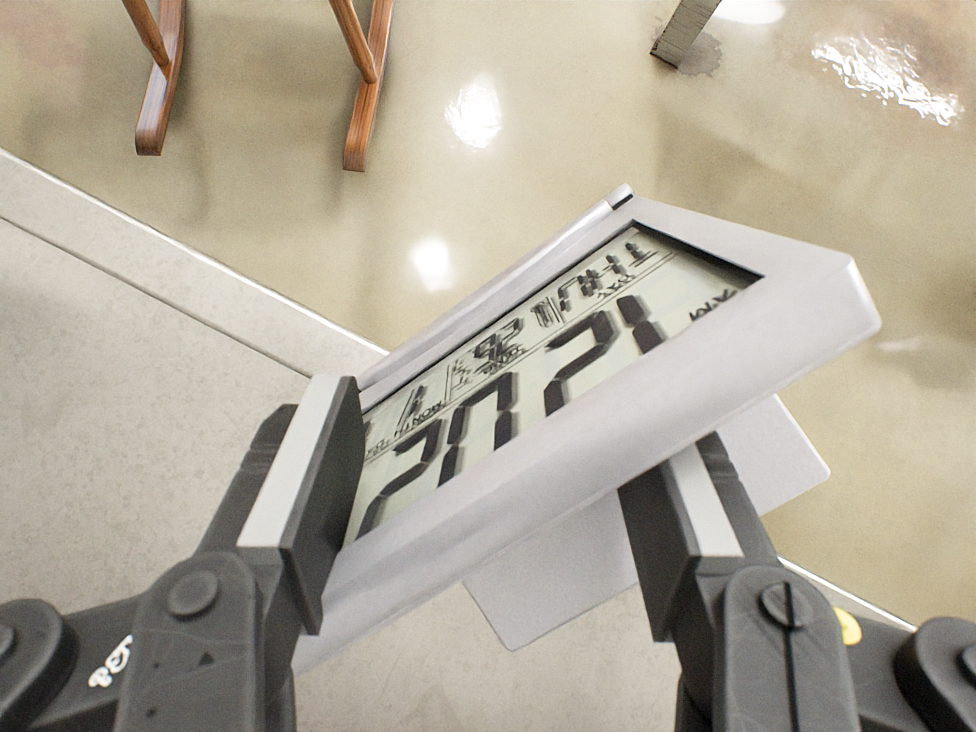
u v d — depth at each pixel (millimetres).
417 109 1155
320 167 1128
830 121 1224
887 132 1232
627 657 308
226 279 307
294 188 1120
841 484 1149
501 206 1149
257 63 1139
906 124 1237
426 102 1158
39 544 291
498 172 1156
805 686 53
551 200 1159
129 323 304
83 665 57
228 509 74
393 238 1126
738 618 58
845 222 1204
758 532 73
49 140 1093
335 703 294
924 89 1248
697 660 67
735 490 79
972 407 1187
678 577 69
